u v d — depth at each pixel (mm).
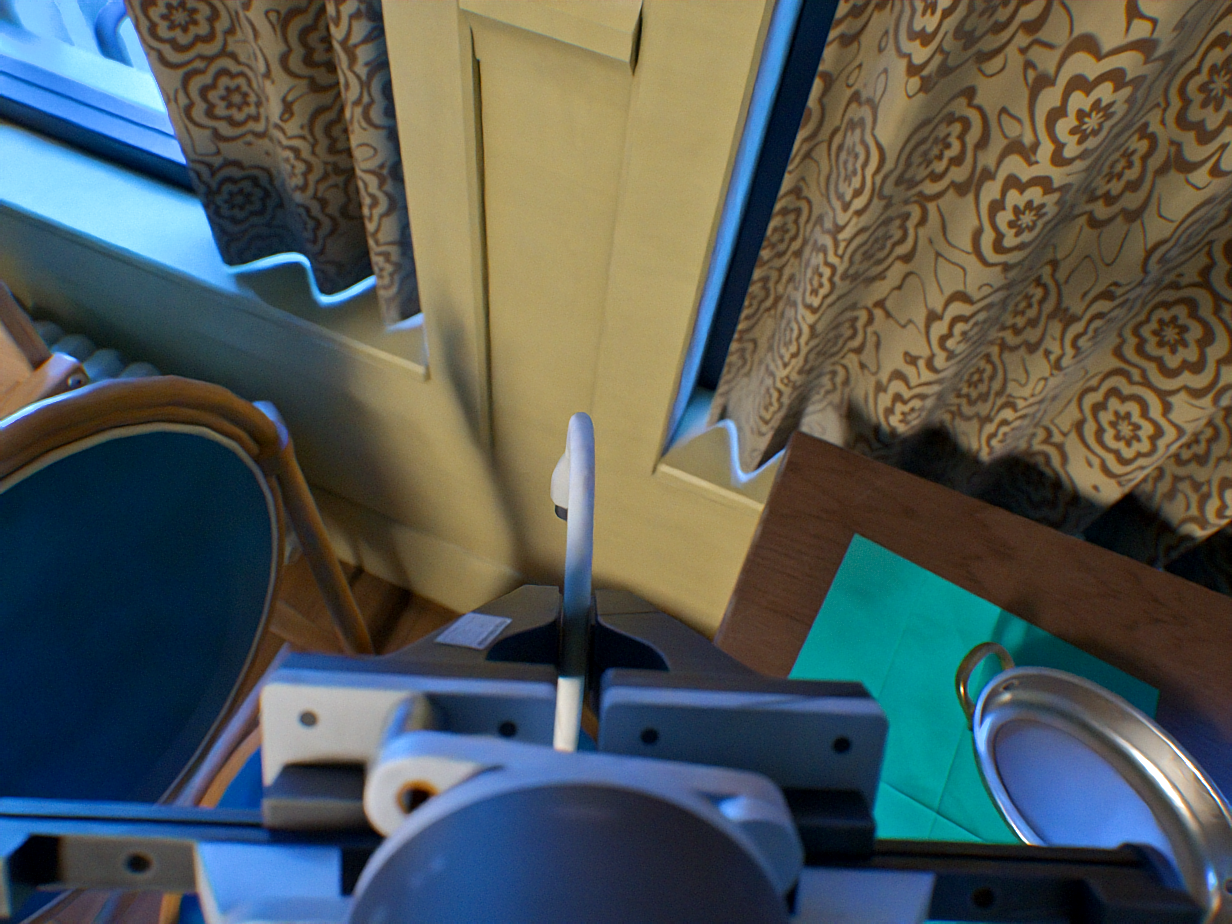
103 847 114
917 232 593
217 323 921
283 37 648
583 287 661
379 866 96
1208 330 543
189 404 518
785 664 516
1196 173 456
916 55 453
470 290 699
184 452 523
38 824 114
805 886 114
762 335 721
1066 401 655
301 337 882
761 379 733
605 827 87
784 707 123
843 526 576
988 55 487
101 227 904
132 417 482
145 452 494
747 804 104
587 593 188
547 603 185
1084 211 534
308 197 767
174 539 522
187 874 115
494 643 161
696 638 171
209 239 908
